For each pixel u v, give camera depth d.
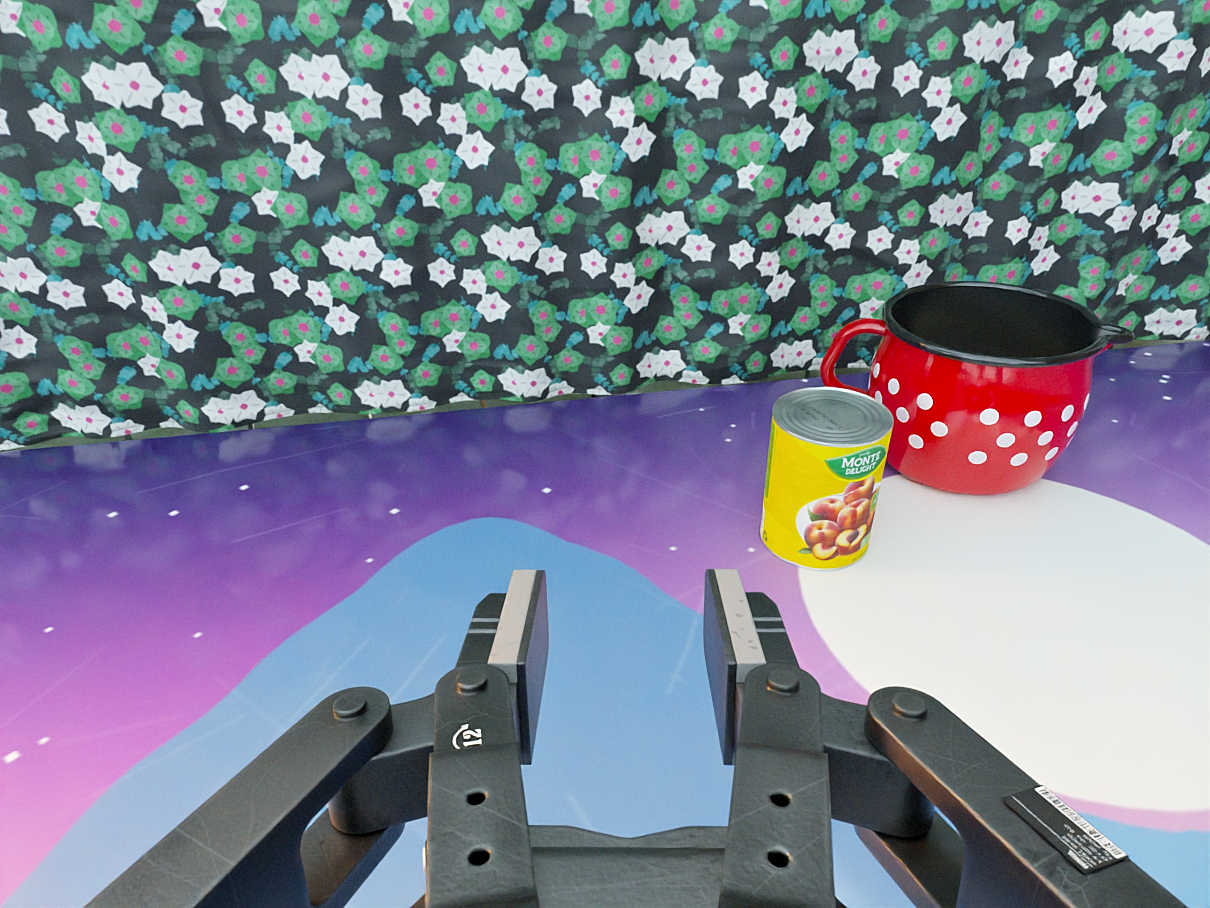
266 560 0.548
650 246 0.682
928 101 0.641
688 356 0.744
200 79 0.569
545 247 0.663
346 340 0.686
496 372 0.726
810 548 0.511
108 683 0.457
